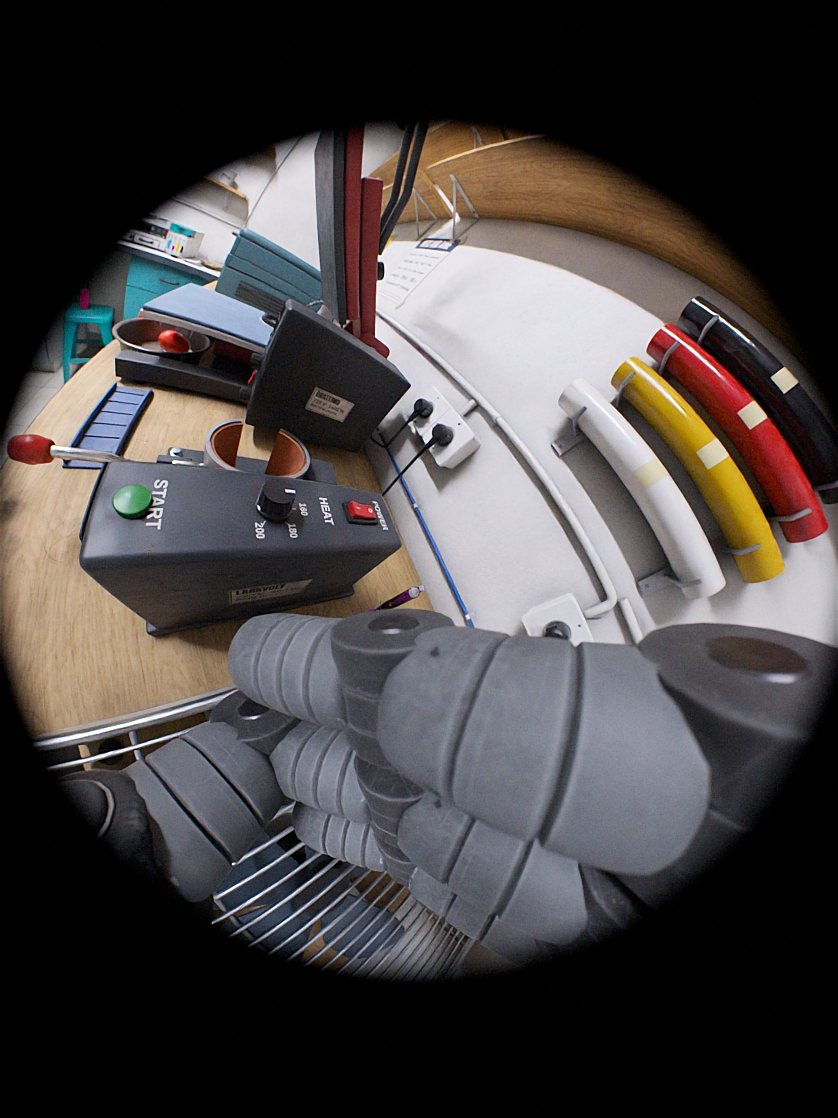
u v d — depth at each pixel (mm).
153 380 164
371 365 281
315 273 460
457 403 374
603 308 179
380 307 523
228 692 88
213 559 84
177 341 184
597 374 216
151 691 93
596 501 246
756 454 80
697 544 132
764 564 80
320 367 249
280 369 222
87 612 72
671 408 132
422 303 408
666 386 130
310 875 53
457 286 337
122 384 127
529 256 219
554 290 217
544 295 231
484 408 327
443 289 362
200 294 165
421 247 386
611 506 234
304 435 350
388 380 320
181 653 129
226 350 256
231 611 157
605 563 242
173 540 69
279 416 289
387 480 507
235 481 107
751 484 104
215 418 256
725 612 132
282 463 252
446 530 408
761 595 99
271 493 106
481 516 361
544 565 298
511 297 269
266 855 54
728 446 119
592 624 252
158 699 95
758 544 82
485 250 270
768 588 92
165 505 70
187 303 138
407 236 425
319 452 417
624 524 224
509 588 335
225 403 281
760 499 98
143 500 59
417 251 398
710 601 148
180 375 190
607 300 170
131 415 139
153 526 63
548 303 231
